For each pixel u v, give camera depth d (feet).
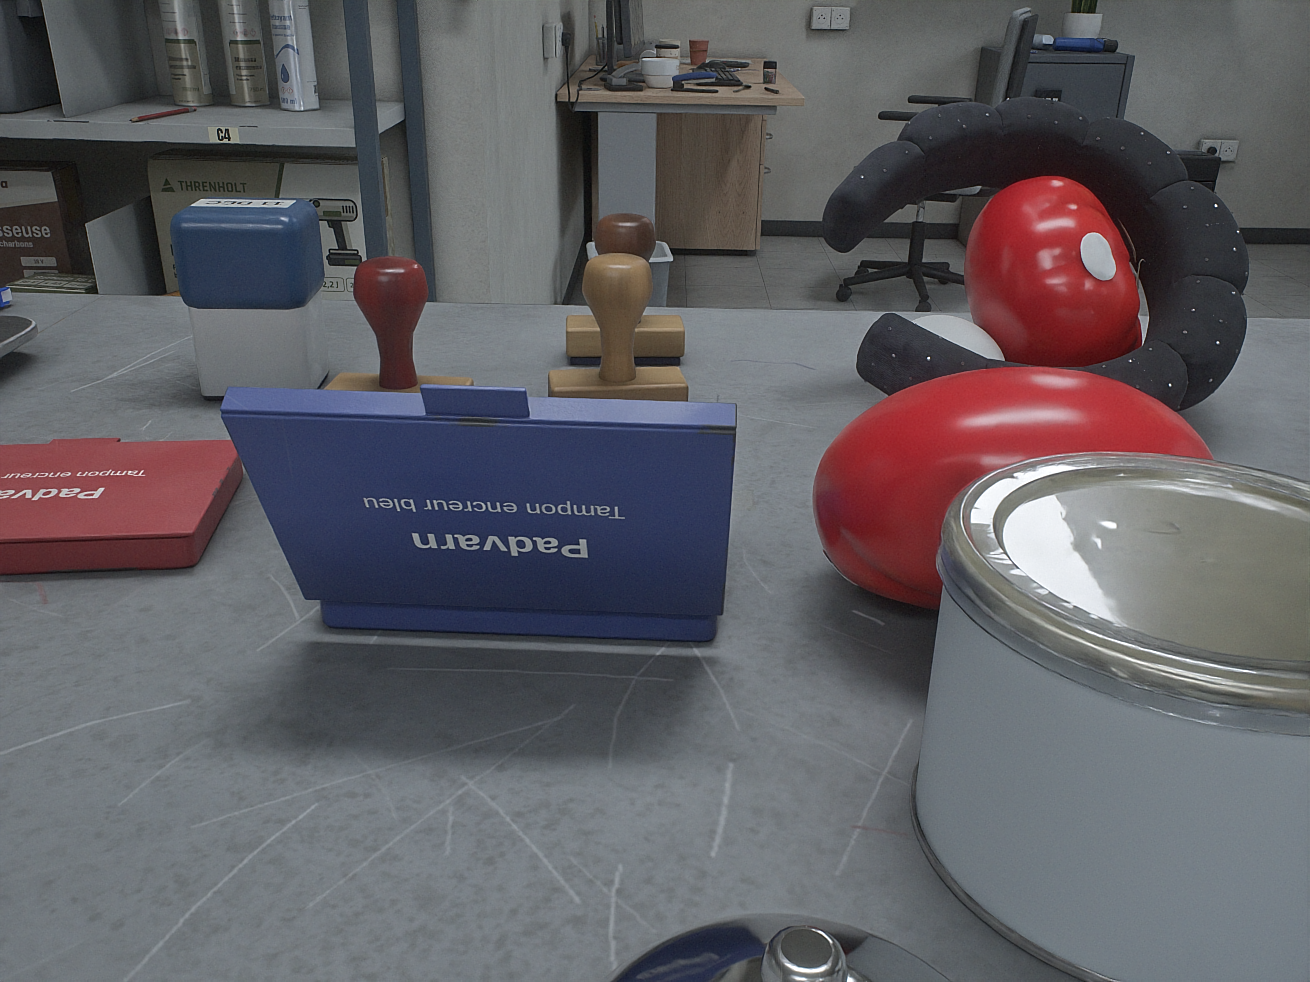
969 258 1.659
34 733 0.968
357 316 2.106
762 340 2.018
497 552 1.012
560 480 0.928
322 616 1.121
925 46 16.132
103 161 7.233
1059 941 0.754
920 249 13.876
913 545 1.002
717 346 1.982
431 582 1.055
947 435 0.984
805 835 0.870
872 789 0.920
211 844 0.851
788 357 1.933
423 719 0.994
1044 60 14.803
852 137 16.641
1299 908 0.698
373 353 1.911
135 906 0.795
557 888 0.816
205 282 1.606
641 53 13.970
